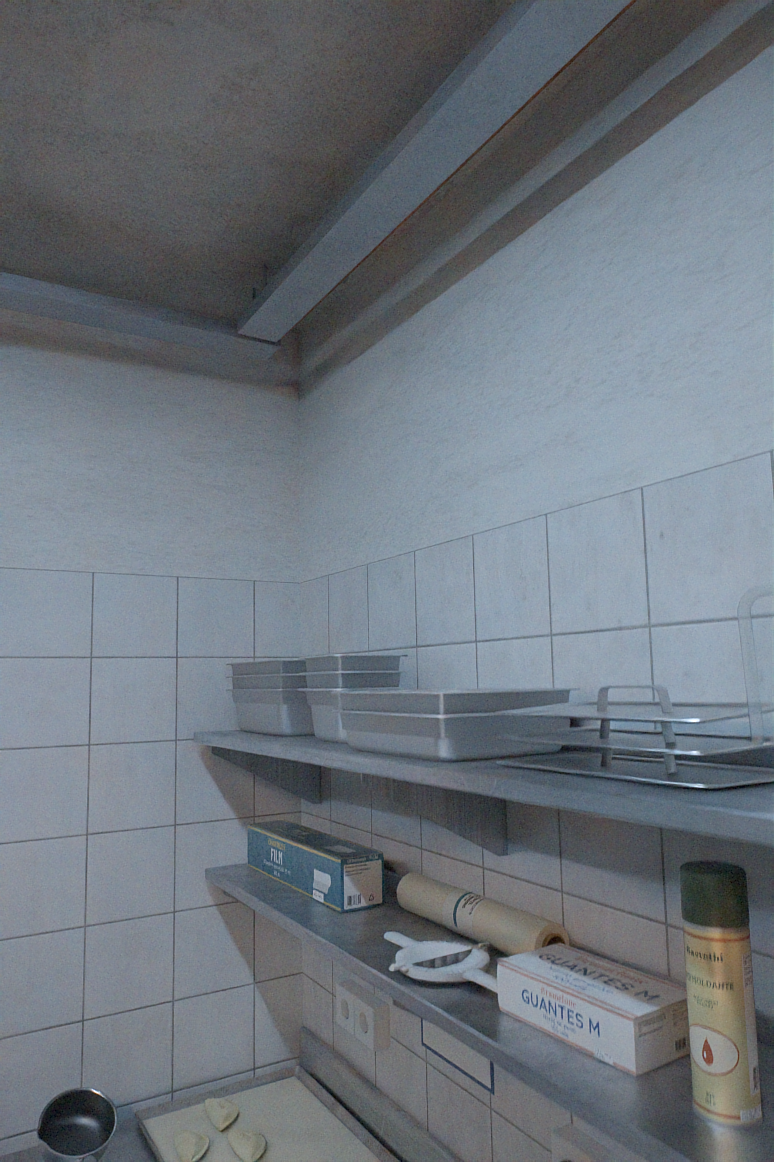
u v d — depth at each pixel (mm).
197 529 2003
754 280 990
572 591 1242
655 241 1128
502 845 1344
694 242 1070
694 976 789
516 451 1374
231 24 1174
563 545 1264
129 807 1849
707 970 779
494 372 1437
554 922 1192
